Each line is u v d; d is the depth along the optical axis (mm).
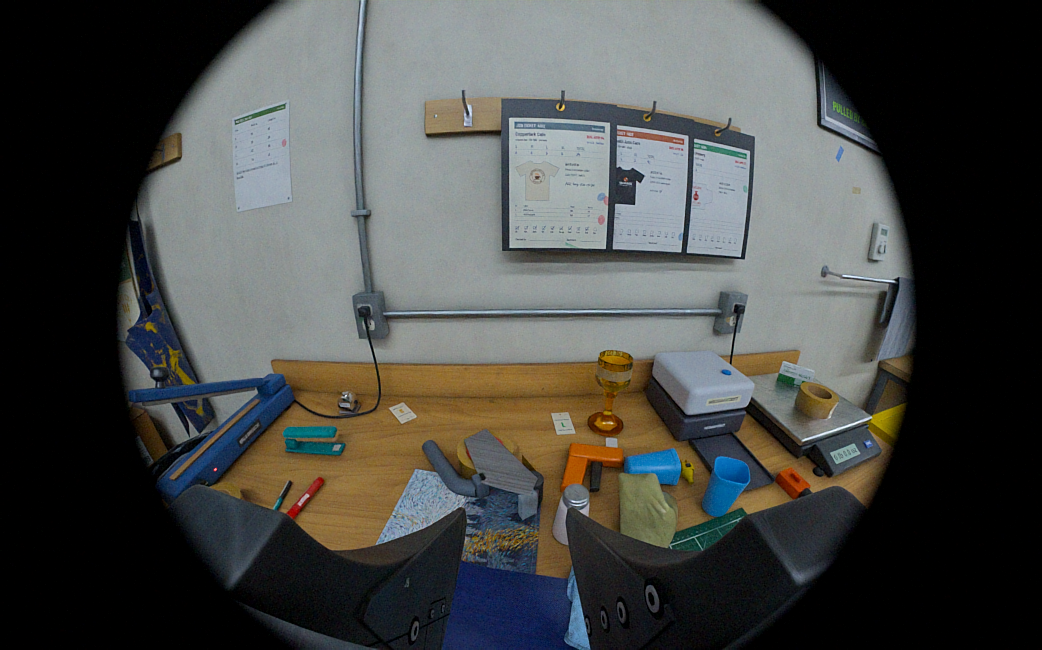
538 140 568
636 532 374
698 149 587
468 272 722
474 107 578
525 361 805
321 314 746
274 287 714
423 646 55
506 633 273
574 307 758
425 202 663
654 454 520
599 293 748
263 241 670
